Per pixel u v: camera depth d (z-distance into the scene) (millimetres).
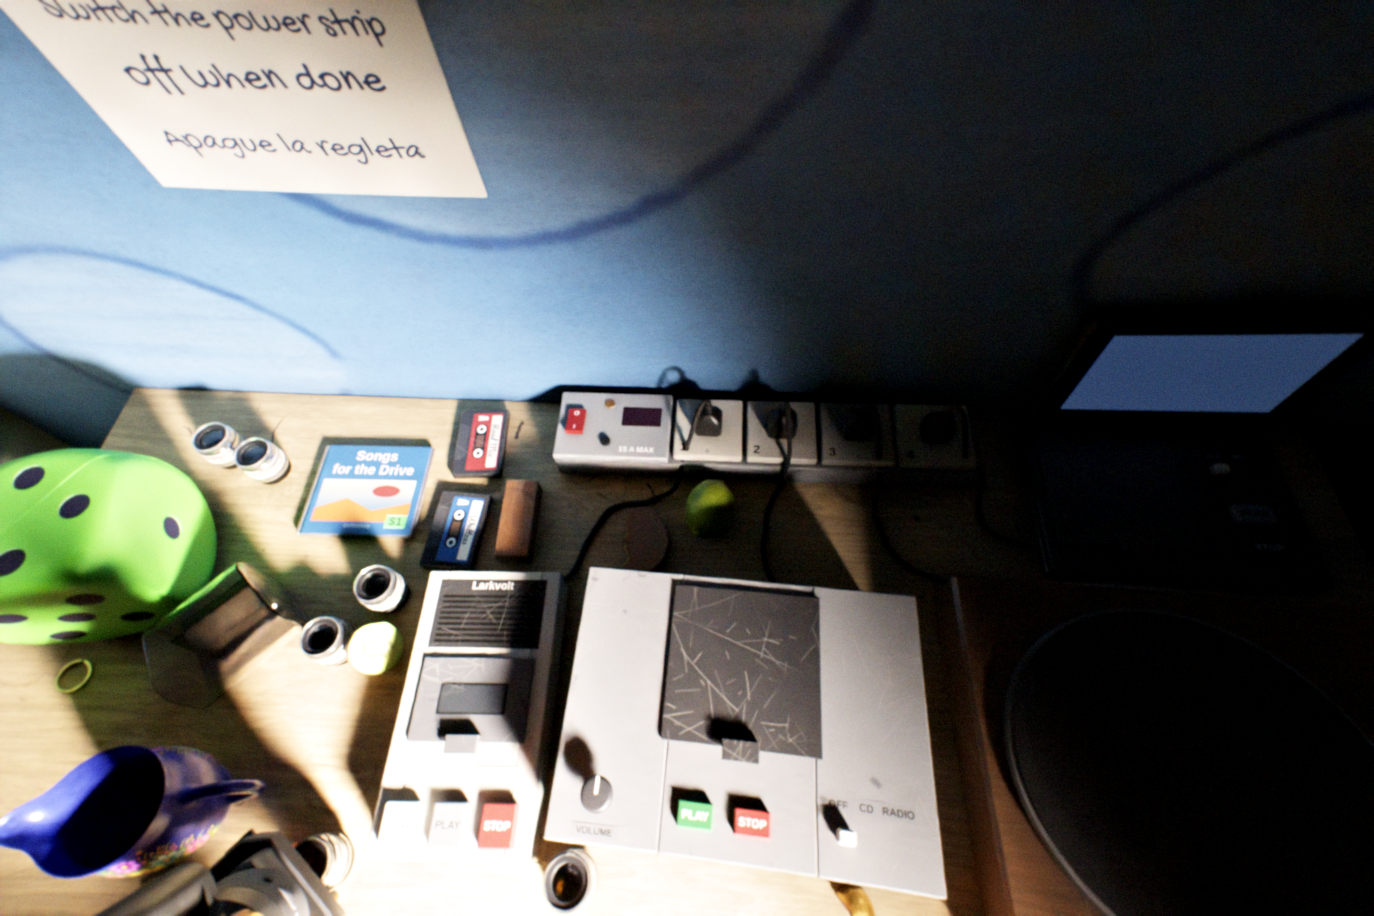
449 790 645
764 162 564
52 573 663
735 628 628
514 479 860
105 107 576
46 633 735
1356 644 644
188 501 804
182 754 648
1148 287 663
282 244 695
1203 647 632
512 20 483
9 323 860
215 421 931
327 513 842
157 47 526
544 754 674
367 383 912
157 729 743
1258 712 606
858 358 784
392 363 866
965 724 649
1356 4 455
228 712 746
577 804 571
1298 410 822
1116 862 559
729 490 784
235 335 841
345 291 750
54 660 787
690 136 548
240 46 517
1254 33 469
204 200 654
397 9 482
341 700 743
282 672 762
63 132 606
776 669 609
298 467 889
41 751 742
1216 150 539
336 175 609
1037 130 529
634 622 641
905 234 621
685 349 792
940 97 509
